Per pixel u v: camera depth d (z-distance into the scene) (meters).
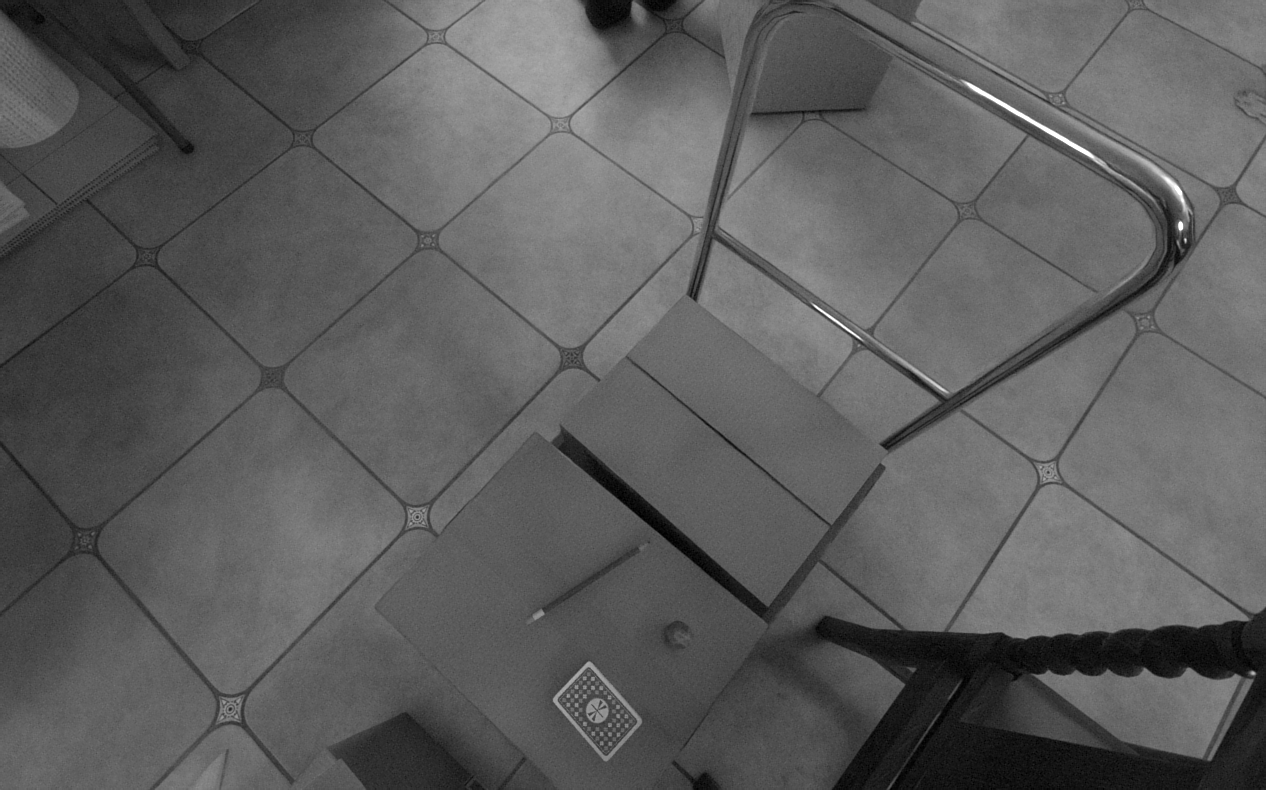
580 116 1.545
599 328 1.351
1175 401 1.302
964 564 1.187
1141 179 0.448
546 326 1.350
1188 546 1.202
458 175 1.483
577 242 1.422
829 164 1.502
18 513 1.208
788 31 1.319
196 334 1.338
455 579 0.750
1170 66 1.614
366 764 0.829
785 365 1.323
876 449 0.835
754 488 0.816
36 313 1.352
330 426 1.271
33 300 1.363
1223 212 1.462
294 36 1.628
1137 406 1.298
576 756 0.687
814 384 1.309
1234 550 1.200
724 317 1.360
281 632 1.138
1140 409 1.296
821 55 1.383
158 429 1.266
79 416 1.274
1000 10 1.678
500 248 1.415
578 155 1.505
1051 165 1.505
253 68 1.590
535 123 1.537
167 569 1.174
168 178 1.474
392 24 1.645
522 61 1.605
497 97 1.564
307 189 1.467
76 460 1.244
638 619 0.736
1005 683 0.627
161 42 1.516
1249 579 1.182
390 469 1.242
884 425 1.280
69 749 1.074
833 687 1.113
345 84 1.575
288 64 1.596
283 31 1.634
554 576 0.751
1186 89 1.588
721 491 0.814
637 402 0.855
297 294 1.372
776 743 1.083
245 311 1.357
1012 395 1.304
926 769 0.603
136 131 1.486
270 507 1.215
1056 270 1.407
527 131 1.529
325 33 1.633
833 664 1.126
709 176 1.487
